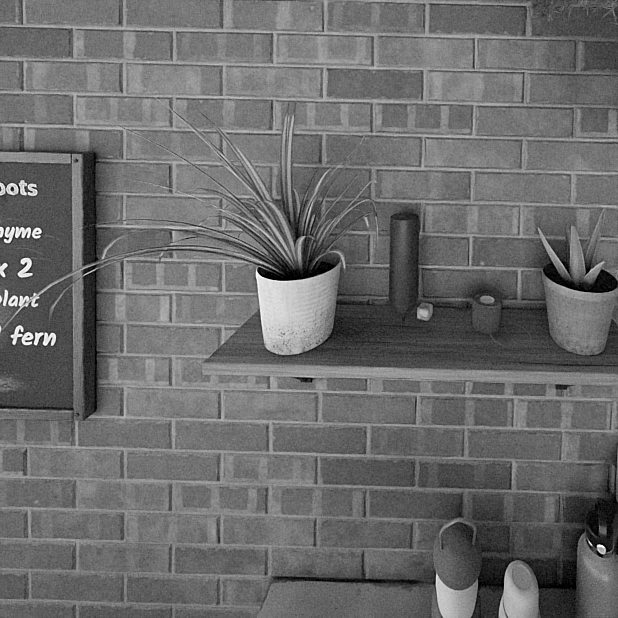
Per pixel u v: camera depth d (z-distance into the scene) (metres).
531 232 0.681
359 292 0.686
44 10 0.672
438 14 0.669
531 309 0.685
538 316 0.656
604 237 0.684
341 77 0.674
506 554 0.704
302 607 0.659
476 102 0.677
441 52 0.672
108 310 0.690
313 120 0.676
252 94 0.676
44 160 0.654
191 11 0.671
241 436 0.696
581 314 0.532
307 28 0.671
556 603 0.673
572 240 0.540
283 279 0.553
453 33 0.672
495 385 0.690
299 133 0.681
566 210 0.679
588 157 0.676
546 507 0.697
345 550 0.704
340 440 0.695
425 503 0.698
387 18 0.669
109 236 0.684
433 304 0.686
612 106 0.676
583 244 0.681
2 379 0.675
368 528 0.700
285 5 0.670
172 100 0.679
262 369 0.507
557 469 0.695
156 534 0.702
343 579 0.707
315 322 0.538
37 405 0.676
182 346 0.691
